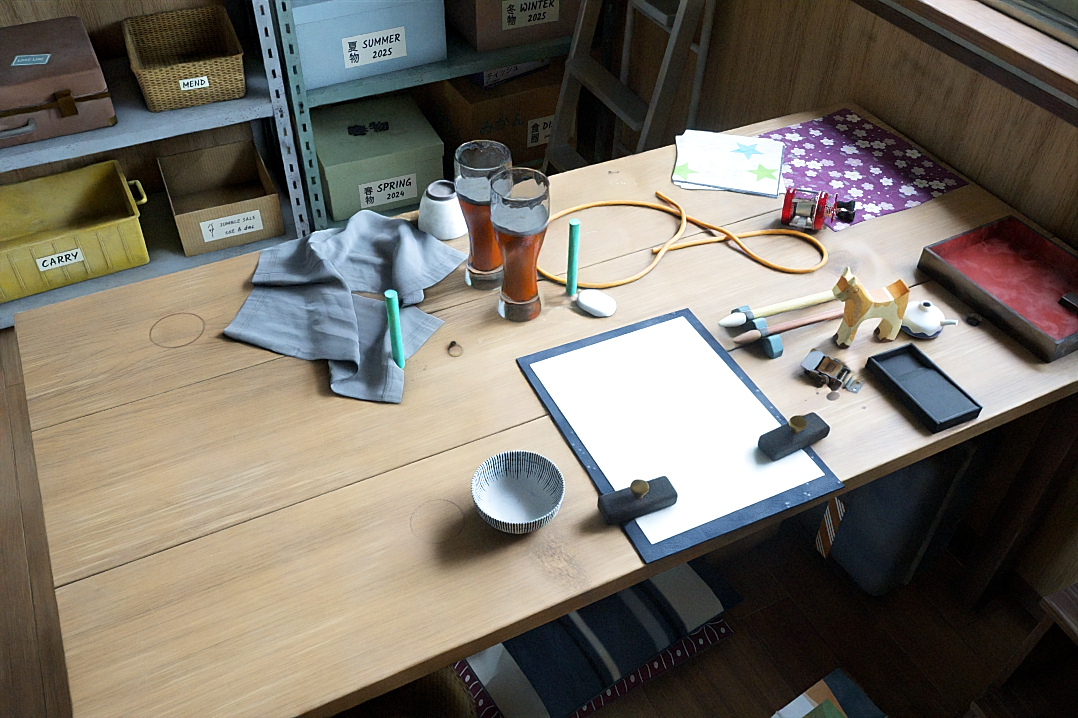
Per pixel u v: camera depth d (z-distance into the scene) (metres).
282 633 0.967
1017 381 1.259
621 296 1.375
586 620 1.658
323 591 1.004
